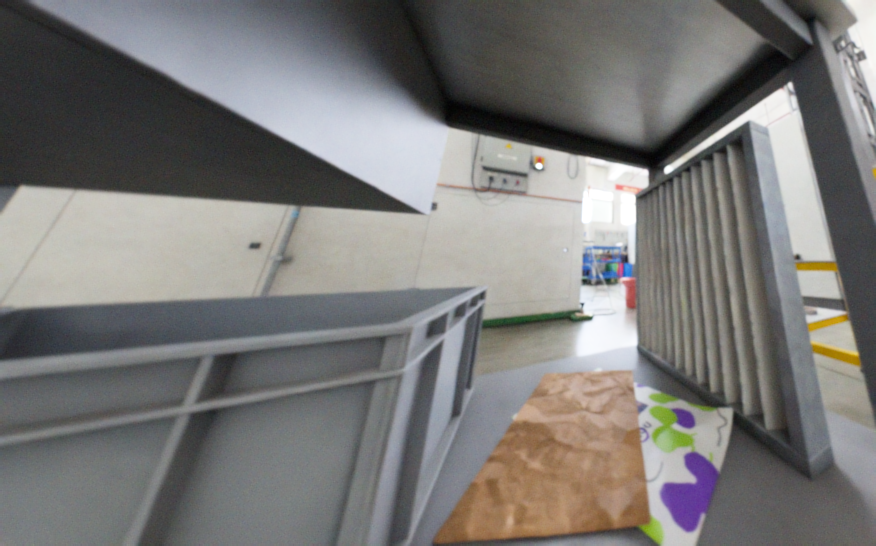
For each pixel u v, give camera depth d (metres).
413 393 0.159
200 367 0.093
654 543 0.156
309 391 0.104
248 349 0.099
